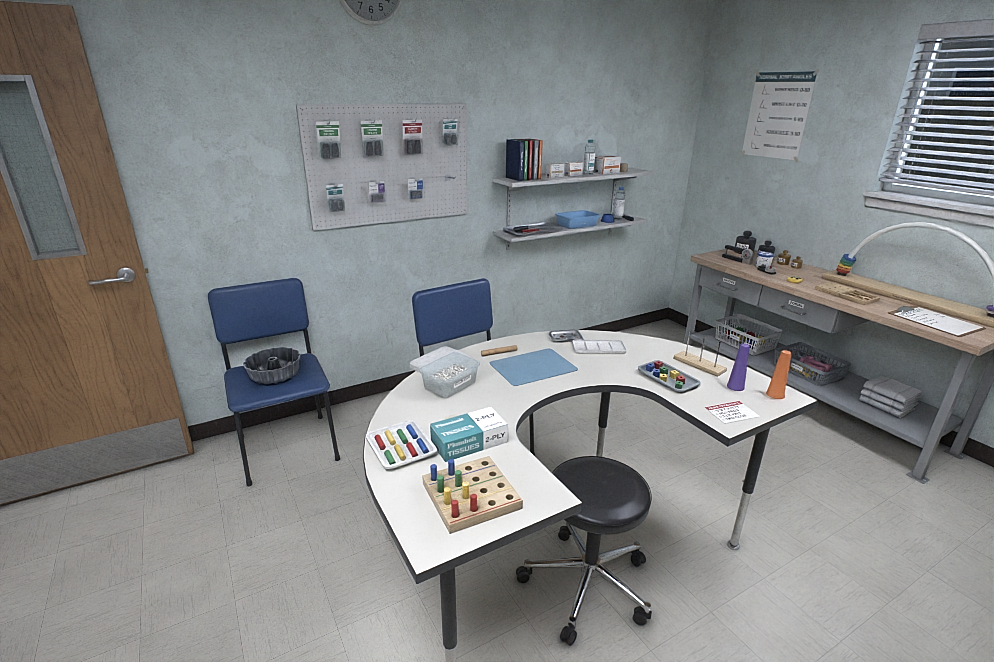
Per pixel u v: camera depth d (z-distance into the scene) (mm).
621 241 3966
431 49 2796
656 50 3504
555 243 3666
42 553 2211
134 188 2379
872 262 3081
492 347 2323
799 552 2250
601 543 2286
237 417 2462
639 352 2291
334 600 2020
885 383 2915
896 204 2910
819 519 2425
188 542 2271
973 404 2744
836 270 3202
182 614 1961
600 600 2031
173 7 2222
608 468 1963
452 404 1902
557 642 1875
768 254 3300
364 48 2636
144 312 2452
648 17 3382
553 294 3823
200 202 2526
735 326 3903
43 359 2324
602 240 3869
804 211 3361
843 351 3324
